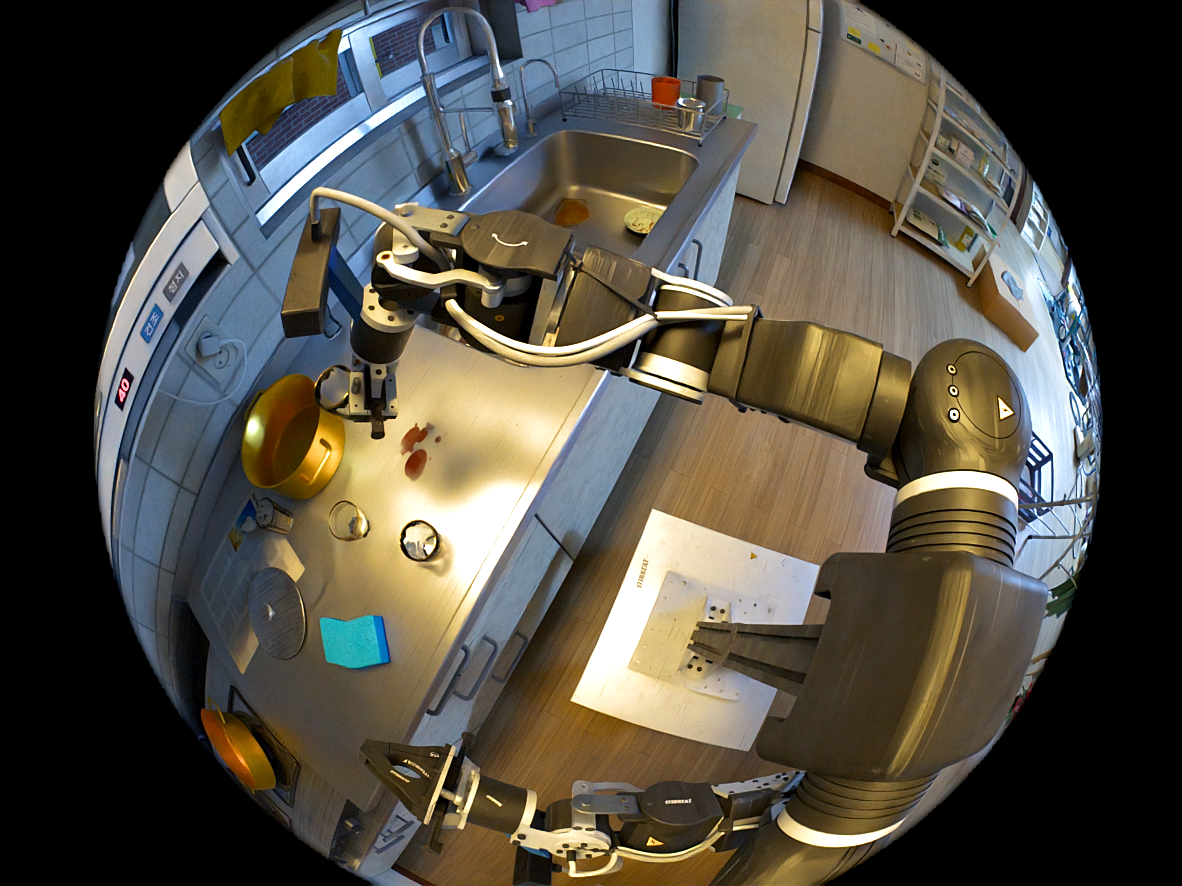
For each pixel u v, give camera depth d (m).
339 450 0.563
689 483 1.409
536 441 0.568
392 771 0.222
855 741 0.116
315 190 0.204
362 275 0.735
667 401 1.534
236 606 0.471
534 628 1.108
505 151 0.854
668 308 0.289
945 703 0.086
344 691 0.429
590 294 0.268
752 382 0.278
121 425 0.155
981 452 0.151
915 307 1.695
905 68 0.944
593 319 0.272
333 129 0.551
